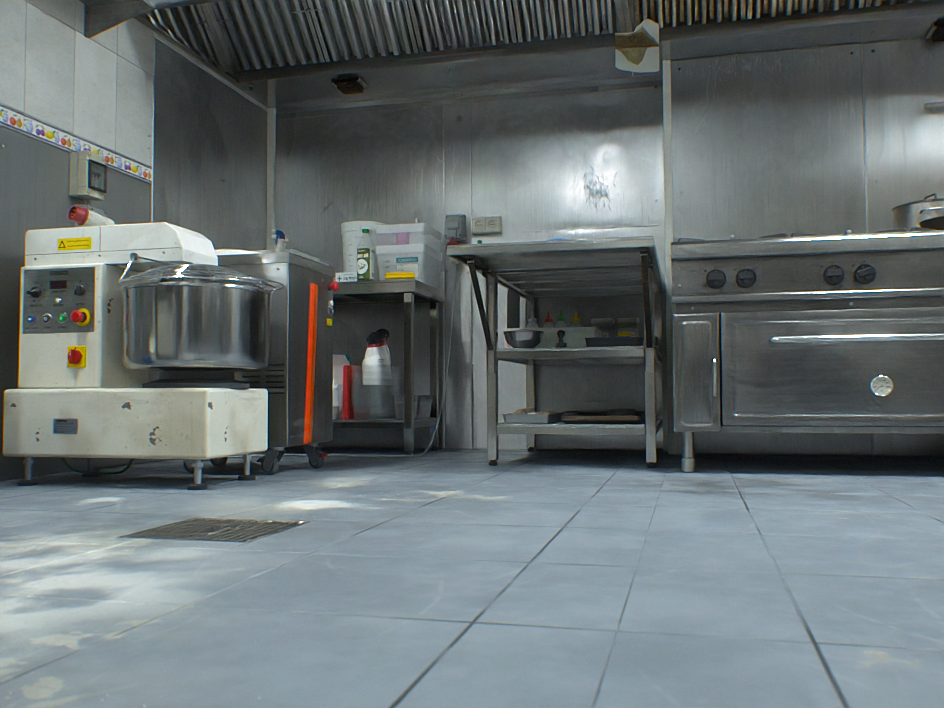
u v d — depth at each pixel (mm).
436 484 2838
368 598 1249
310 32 4354
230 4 4349
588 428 3489
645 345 3425
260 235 4848
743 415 3131
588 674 906
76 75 3403
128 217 3707
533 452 4378
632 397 4416
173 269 2749
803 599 1232
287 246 4908
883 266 3067
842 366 3060
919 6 3777
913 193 3981
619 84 4503
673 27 4025
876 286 3070
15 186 3086
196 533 1852
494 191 4637
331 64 4425
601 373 4459
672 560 1526
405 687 868
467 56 4255
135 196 3756
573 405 4485
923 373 2997
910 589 1293
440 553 1601
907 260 3050
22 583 1360
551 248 3034
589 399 4467
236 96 4613
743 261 3181
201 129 4276
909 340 2959
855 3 3843
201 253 2927
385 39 4341
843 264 3099
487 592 1284
